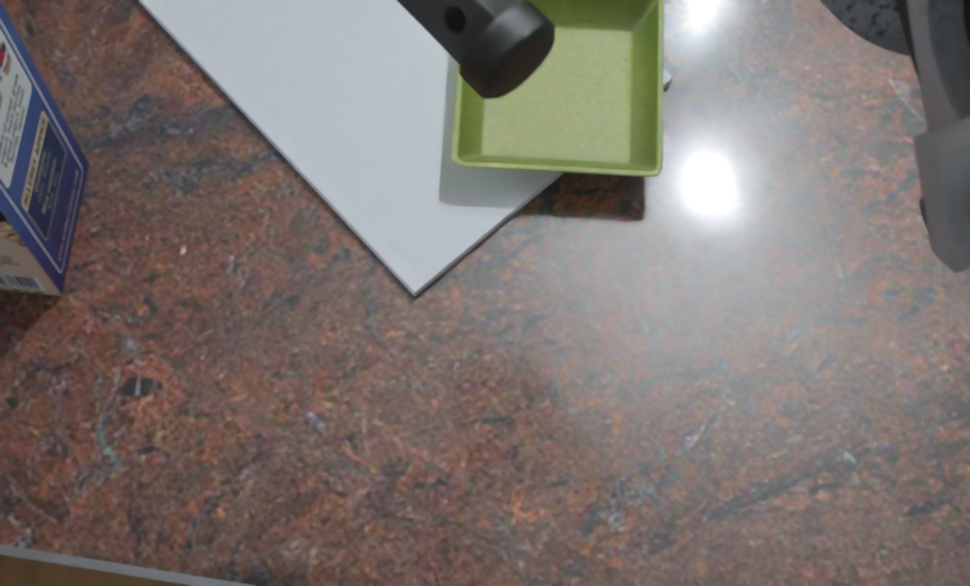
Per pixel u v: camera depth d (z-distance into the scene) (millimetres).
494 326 635
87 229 646
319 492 610
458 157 633
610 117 657
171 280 639
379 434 619
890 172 663
